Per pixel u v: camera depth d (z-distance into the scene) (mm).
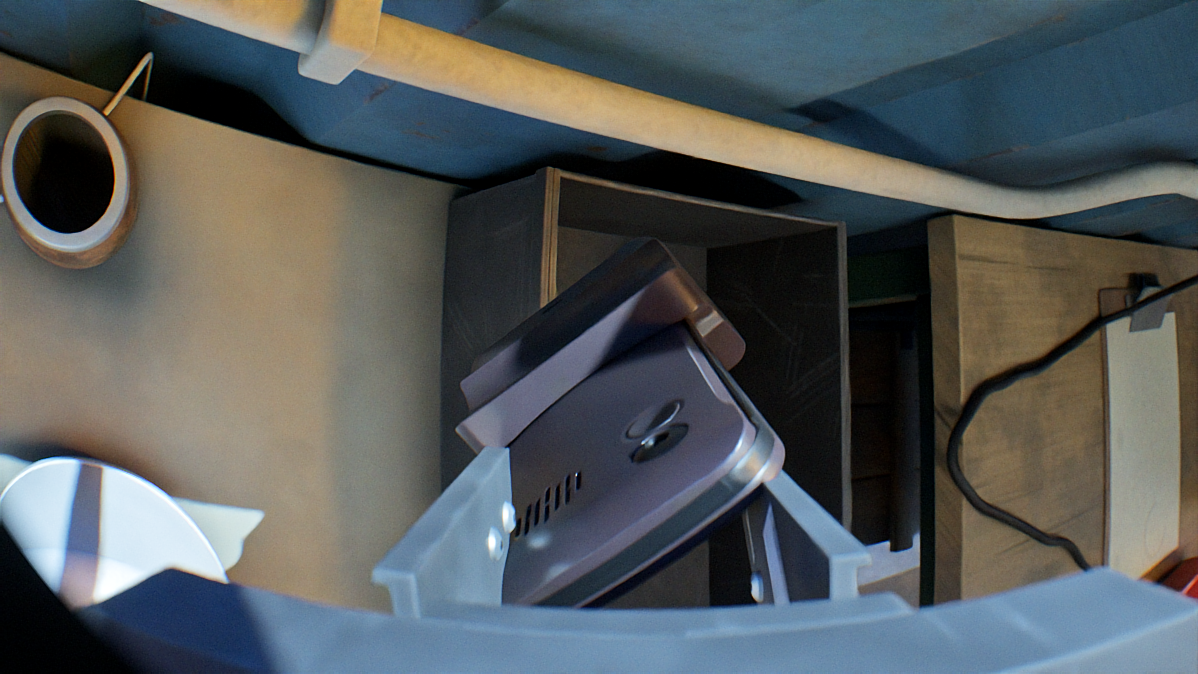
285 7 211
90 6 276
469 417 189
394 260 432
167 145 353
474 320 407
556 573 106
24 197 267
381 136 402
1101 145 428
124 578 138
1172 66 361
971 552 470
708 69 310
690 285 212
